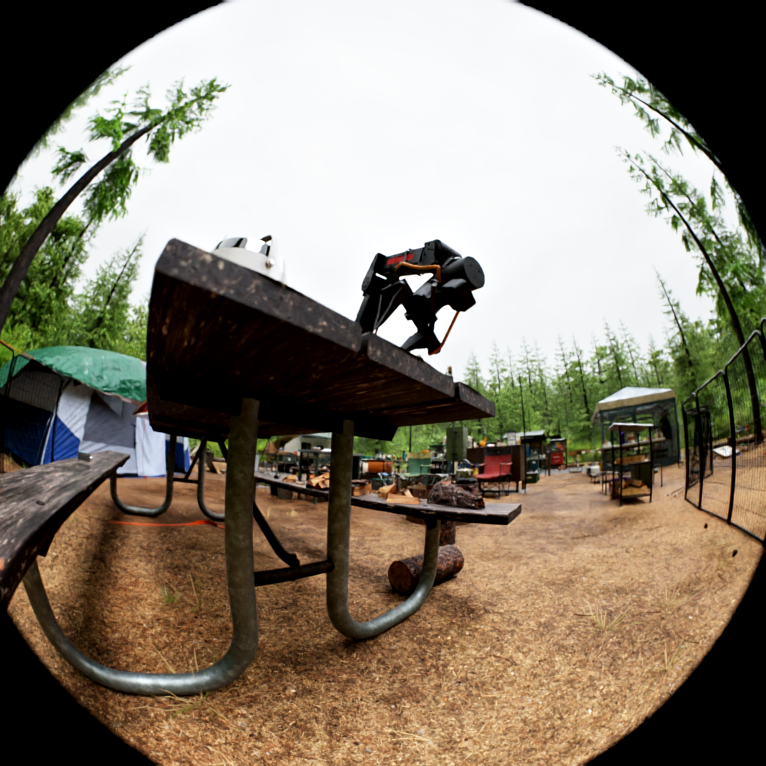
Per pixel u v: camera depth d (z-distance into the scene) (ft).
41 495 0.553
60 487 0.847
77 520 2.295
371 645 1.890
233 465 1.473
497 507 2.682
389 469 24.098
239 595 1.260
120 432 8.364
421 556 3.505
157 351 0.938
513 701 0.784
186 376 1.301
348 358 1.095
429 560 2.962
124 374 8.048
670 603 0.753
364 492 4.155
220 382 1.406
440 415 2.090
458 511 2.625
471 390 1.745
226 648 1.421
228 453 1.509
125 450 8.522
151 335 0.786
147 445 10.615
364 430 2.369
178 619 1.568
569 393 96.385
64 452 4.344
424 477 18.750
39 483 0.654
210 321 0.733
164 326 0.732
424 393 1.480
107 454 3.657
